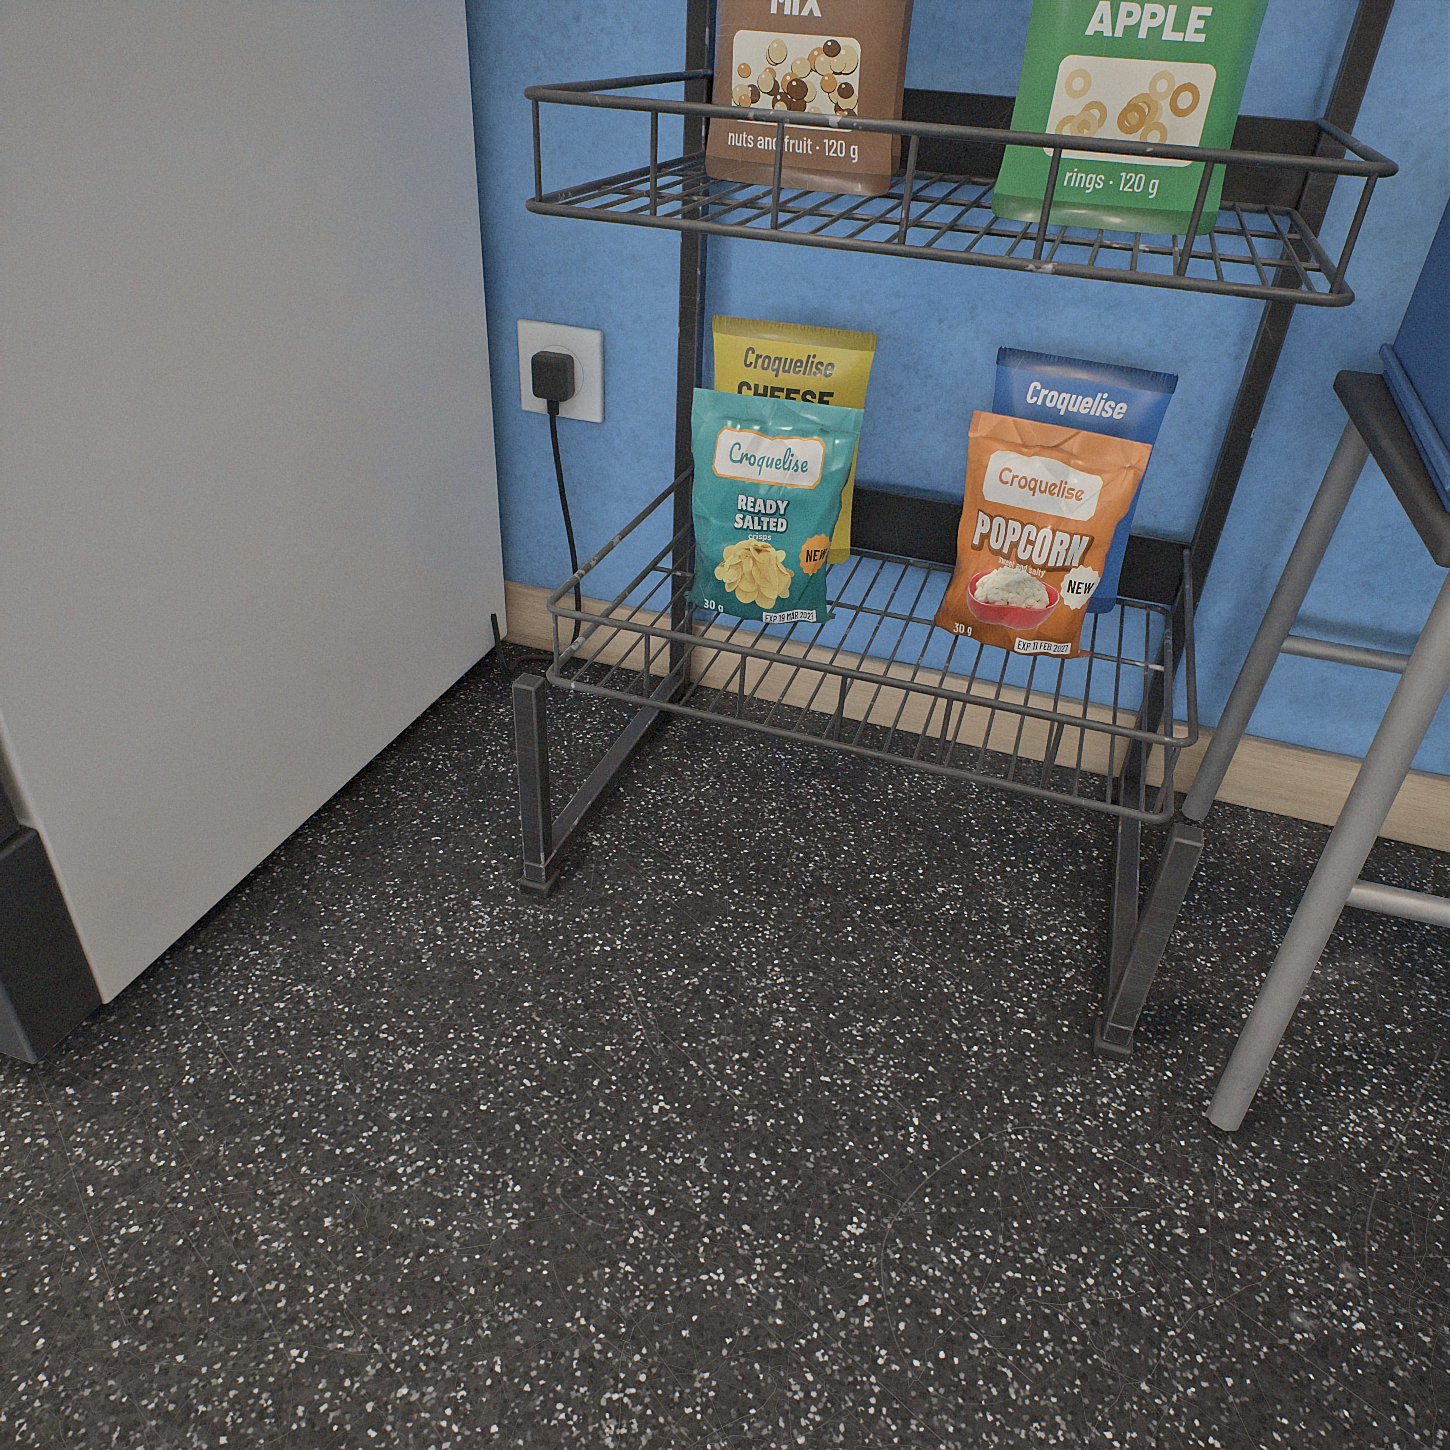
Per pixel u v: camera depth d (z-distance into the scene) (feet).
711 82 2.697
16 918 2.062
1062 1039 2.530
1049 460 2.455
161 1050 2.373
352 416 2.688
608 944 2.706
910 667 3.461
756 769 3.353
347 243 2.530
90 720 2.125
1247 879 3.041
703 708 3.624
